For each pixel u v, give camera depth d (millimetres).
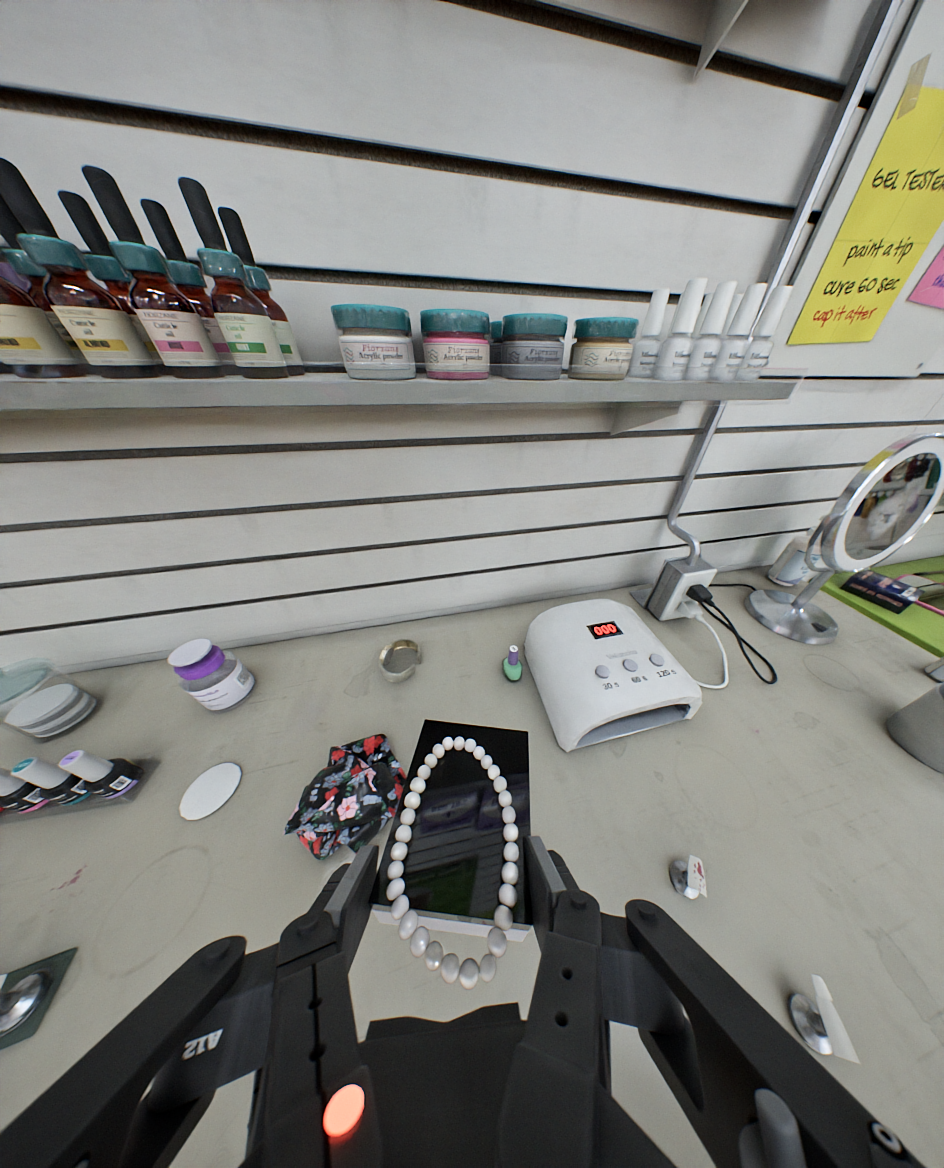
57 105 207
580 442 433
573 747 376
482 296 311
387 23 210
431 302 304
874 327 420
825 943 259
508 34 224
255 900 274
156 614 445
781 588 663
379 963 247
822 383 468
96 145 212
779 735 402
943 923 269
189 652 377
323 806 278
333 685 453
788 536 692
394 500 433
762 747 389
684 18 238
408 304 301
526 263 303
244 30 200
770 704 438
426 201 263
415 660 492
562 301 329
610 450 452
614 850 306
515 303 320
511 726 407
